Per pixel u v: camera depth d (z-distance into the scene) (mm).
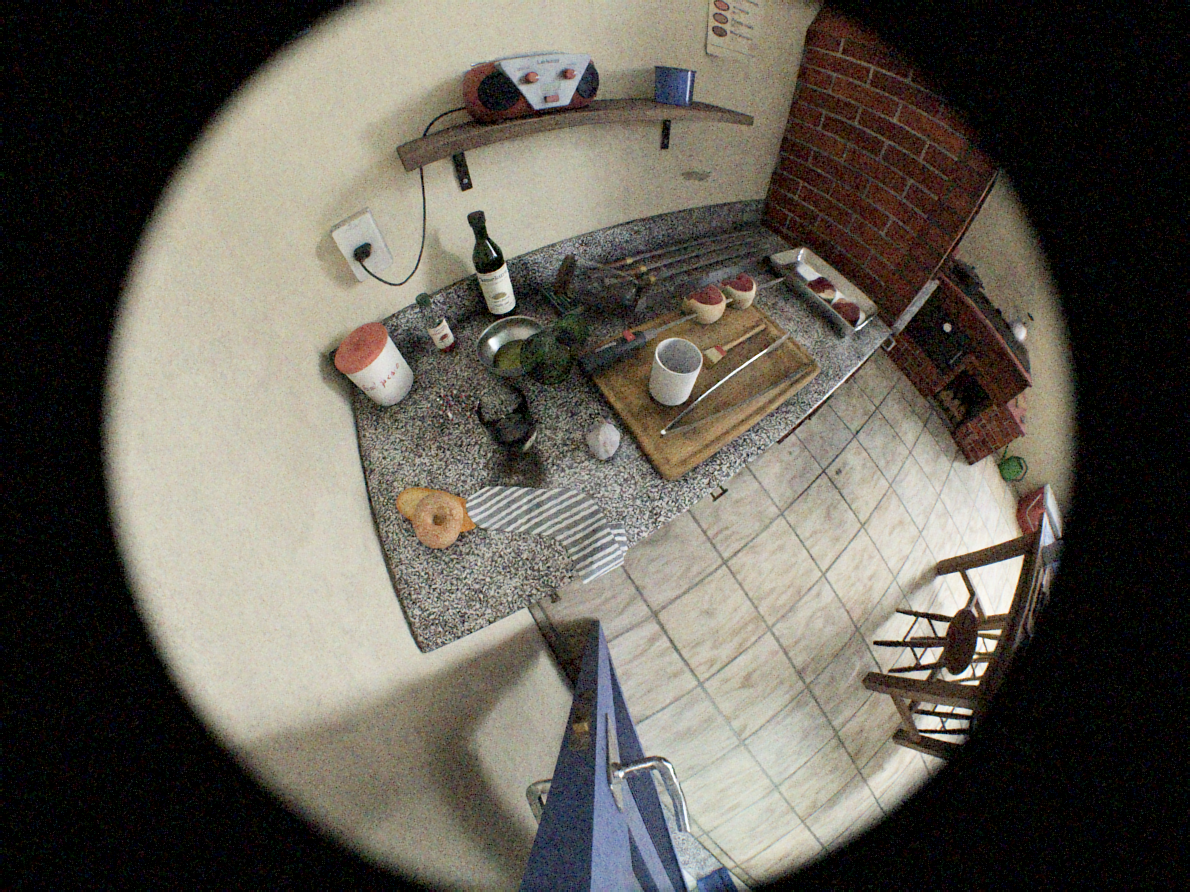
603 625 1126
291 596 217
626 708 813
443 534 428
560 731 607
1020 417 830
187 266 157
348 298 495
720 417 526
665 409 537
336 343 547
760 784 692
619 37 305
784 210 817
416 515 438
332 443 460
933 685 483
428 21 177
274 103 148
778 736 808
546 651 1009
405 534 467
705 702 939
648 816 282
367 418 579
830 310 646
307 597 240
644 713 937
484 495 497
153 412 109
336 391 549
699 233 845
